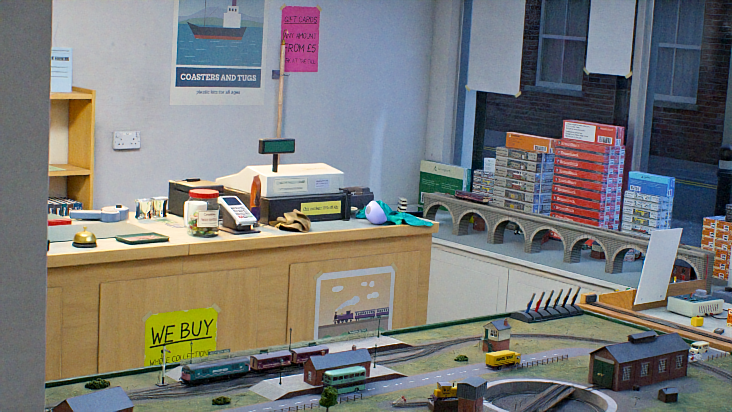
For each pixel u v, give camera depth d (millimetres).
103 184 6456
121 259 4387
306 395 3123
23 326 1689
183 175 6747
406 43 7583
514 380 3352
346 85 7346
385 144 7600
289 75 6966
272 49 6983
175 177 6718
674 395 3243
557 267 6064
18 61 1628
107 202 6486
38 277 1692
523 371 3447
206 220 4659
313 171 5193
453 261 6602
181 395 3060
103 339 4424
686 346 3476
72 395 3018
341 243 5045
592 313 4135
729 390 3372
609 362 3316
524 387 3356
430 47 7708
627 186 6681
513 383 3344
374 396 3150
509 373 3419
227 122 6871
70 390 3055
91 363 4417
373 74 7460
